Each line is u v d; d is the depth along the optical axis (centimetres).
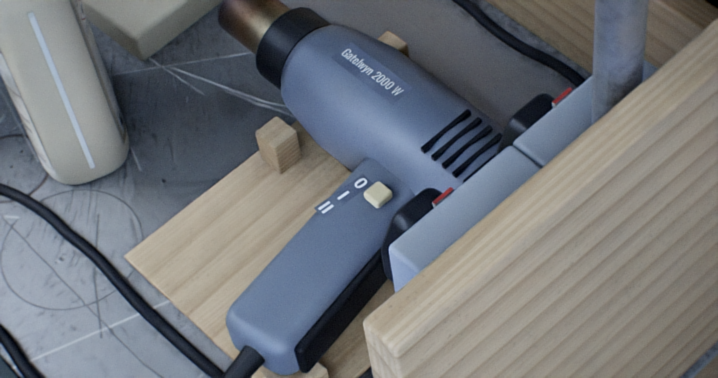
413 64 88.9
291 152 92.4
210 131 96.0
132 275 90.5
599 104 64.6
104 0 99.8
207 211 92.0
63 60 85.8
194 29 100.9
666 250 69.9
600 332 70.1
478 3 99.7
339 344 85.9
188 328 88.0
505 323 61.8
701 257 73.9
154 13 98.7
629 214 64.2
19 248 92.4
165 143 95.8
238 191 92.6
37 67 85.4
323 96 88.1
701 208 69.9
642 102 61.2
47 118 88.9
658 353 77.9
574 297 65.4
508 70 96.3
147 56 99.5
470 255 58.0
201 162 94.7
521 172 65.7
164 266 90.1
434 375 59.8
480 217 64.6
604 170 59.8
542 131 66.8
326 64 88.7
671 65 62.1
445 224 64.6
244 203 92.1
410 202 69.1
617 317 70.5
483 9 99.4
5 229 93.3
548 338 66.0
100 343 88.0
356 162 87.7
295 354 80.9
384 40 94.8
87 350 87.9
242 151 94.8
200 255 90.3
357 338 86.0
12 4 81.5
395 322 56.7
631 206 63.9
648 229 66.8
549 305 63.9
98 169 93.7
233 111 96.7
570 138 66.4
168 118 96.9
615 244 65.1
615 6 59.2
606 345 71.7
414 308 56.9
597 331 69.8
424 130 84.9
